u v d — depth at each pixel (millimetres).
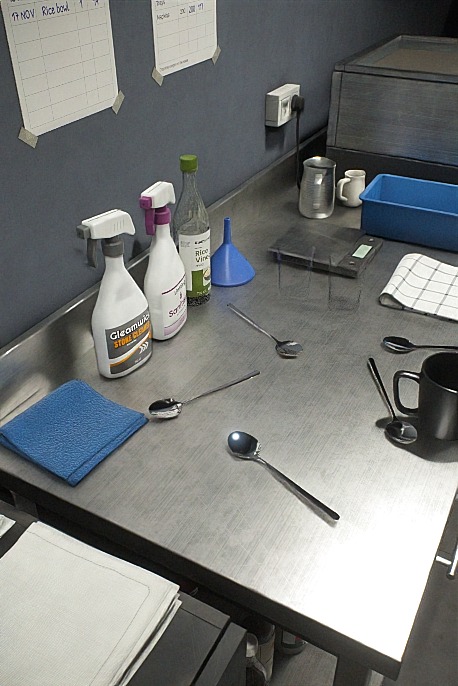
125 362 1021
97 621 635
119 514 801
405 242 1450
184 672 617
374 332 1144
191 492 831
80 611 644
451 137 1477
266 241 1454
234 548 759
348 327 1157
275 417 953
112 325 972
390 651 655
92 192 1023
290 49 1524
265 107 1492
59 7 856
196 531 780
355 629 675
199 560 745
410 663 1538
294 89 1526
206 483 844
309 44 1614
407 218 1413
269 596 707
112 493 830
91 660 603
